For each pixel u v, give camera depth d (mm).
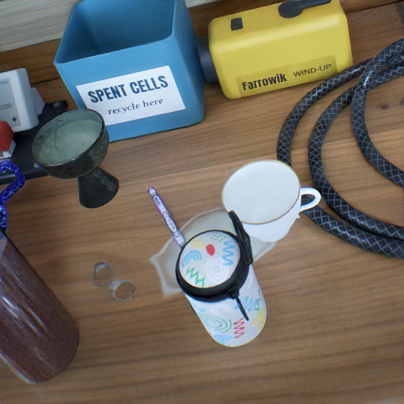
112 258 489
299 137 553
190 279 358
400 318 385
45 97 722
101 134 503
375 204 467
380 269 419
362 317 393
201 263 362
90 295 463
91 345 426
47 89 736
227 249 367
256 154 548
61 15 675
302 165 522
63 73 554
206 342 406
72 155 543
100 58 544
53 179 591
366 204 470
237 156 553
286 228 439
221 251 366
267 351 390
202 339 409
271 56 584
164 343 413
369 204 469
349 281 417
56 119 542
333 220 449
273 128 572
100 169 545
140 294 453
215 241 374
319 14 573
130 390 390
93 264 488
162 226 505
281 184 477
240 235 346
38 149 524
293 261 443
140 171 569
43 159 524
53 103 685
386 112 550
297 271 435
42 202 567
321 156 516
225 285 352
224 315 367
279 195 480
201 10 702
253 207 482
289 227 444
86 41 654
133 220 519
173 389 384
